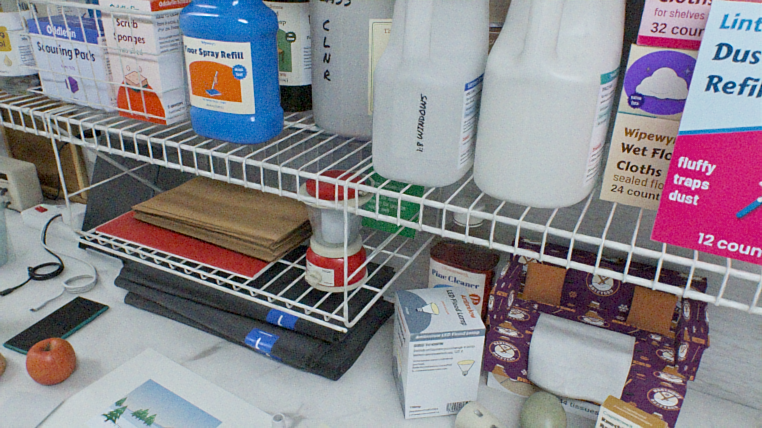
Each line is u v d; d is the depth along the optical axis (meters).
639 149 0.573
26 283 1.083
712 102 0.467
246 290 0.942
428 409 0.805
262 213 0.896
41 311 1.008
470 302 0.808
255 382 0.866
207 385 0.856
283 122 0.758
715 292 0.806
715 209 0.496
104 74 0.798
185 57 0.716
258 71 0.691
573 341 0.775
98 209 1.170
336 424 0.798
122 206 1.145
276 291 0.945
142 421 0.792
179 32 0.740
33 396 0.824
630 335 0.821
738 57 0.447
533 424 0.749
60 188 1.397
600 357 0.760
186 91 0.793
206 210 0.914
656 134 0.561
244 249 0.850
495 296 0.801
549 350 0.783
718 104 0.465
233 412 0.811
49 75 0.859
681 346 0.720
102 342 0.939
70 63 0.823
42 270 1.124
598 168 0.601
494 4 0.679
